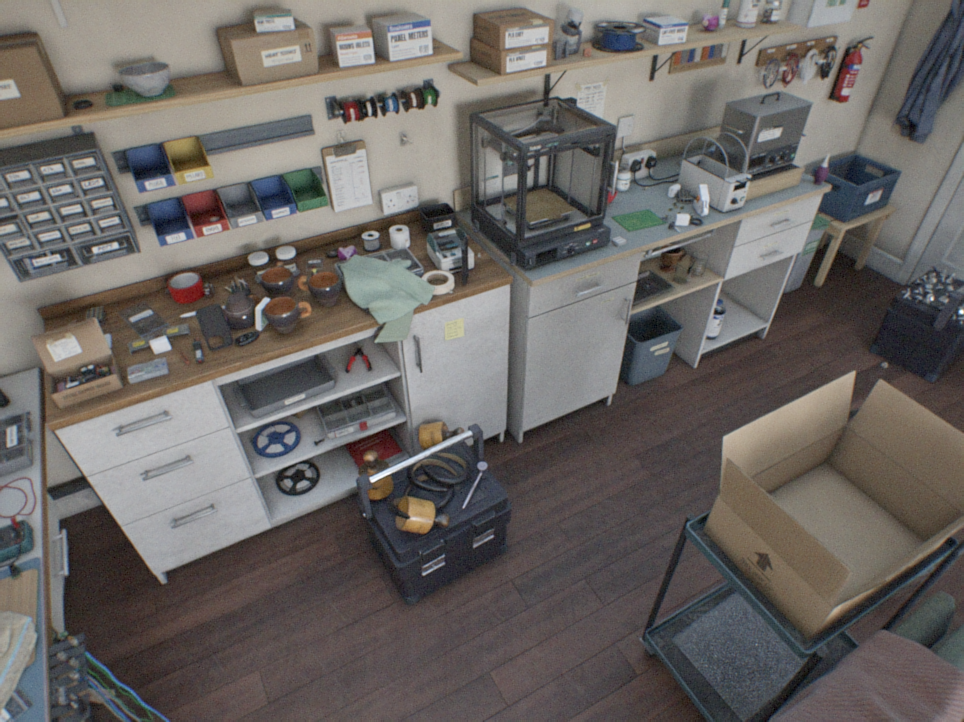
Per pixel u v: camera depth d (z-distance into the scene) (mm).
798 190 2698
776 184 2663
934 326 2946
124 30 1691
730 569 1488
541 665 2072
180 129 1907
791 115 2504
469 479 2229
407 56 1935
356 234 2410
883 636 1274
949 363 3136
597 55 2264
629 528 2471
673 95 2788
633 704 1976
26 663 1344
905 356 3138
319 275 2078
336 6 1914
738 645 1941
